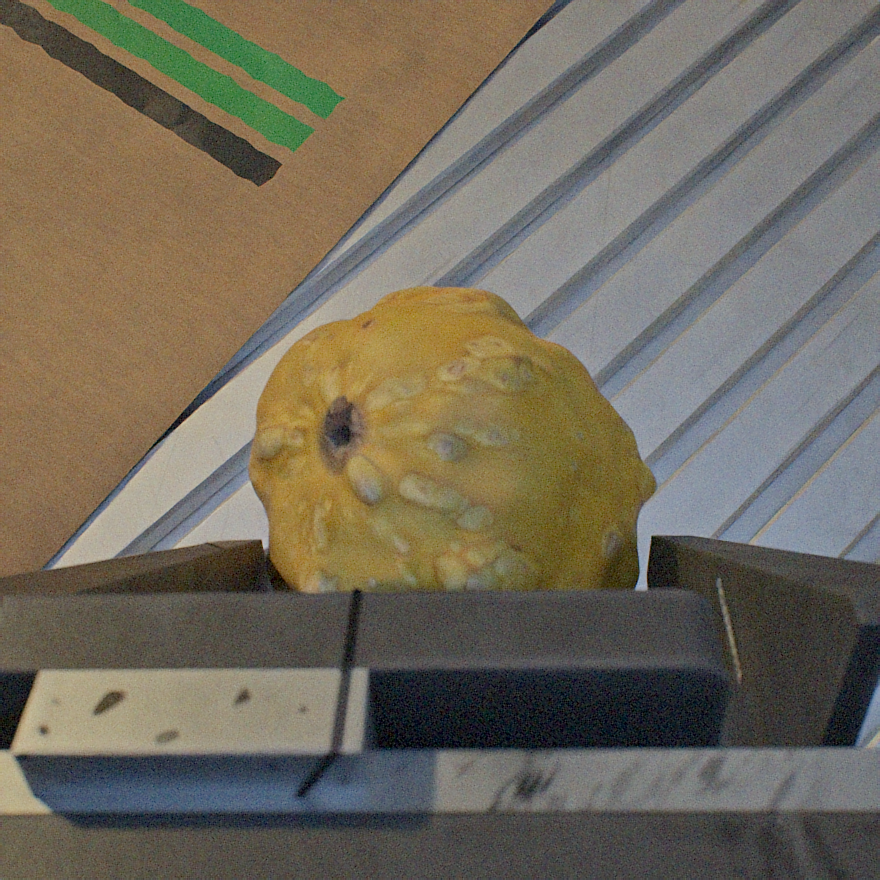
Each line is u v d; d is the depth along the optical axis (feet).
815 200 1.353
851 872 0.223
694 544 0.502
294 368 0.550
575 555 0.516
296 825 0.235
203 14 1.441
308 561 0.520
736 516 1.162
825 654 0.299
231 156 1.352
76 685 0.246
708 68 1.437
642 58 1.397
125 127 1.373
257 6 1.444
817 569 0.364
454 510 0.482
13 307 1.277
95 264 1.297
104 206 1.328
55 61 1.418
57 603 0.265
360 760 0.233
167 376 1.234
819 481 1.170
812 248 1.281
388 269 1.287
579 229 1.301
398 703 0.255
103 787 0.241
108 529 1.172
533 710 0.256
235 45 1.420
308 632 0.256
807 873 0.223
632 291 1.266
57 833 0.235
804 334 1.282
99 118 1.380
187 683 0.246
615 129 1.356
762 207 1.305
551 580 0.506
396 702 0.255
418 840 0.231
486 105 1.375
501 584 0.487
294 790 0.241
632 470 0.564
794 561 0.400
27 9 1.454
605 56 1.438
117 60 1.416
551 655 0.248
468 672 0.247
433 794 0.241
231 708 0.240
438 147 1.353
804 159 1.330
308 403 0.527
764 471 1.176
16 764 0.250
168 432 1.218
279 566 0.543
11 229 1.319
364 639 0.254
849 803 0.236
